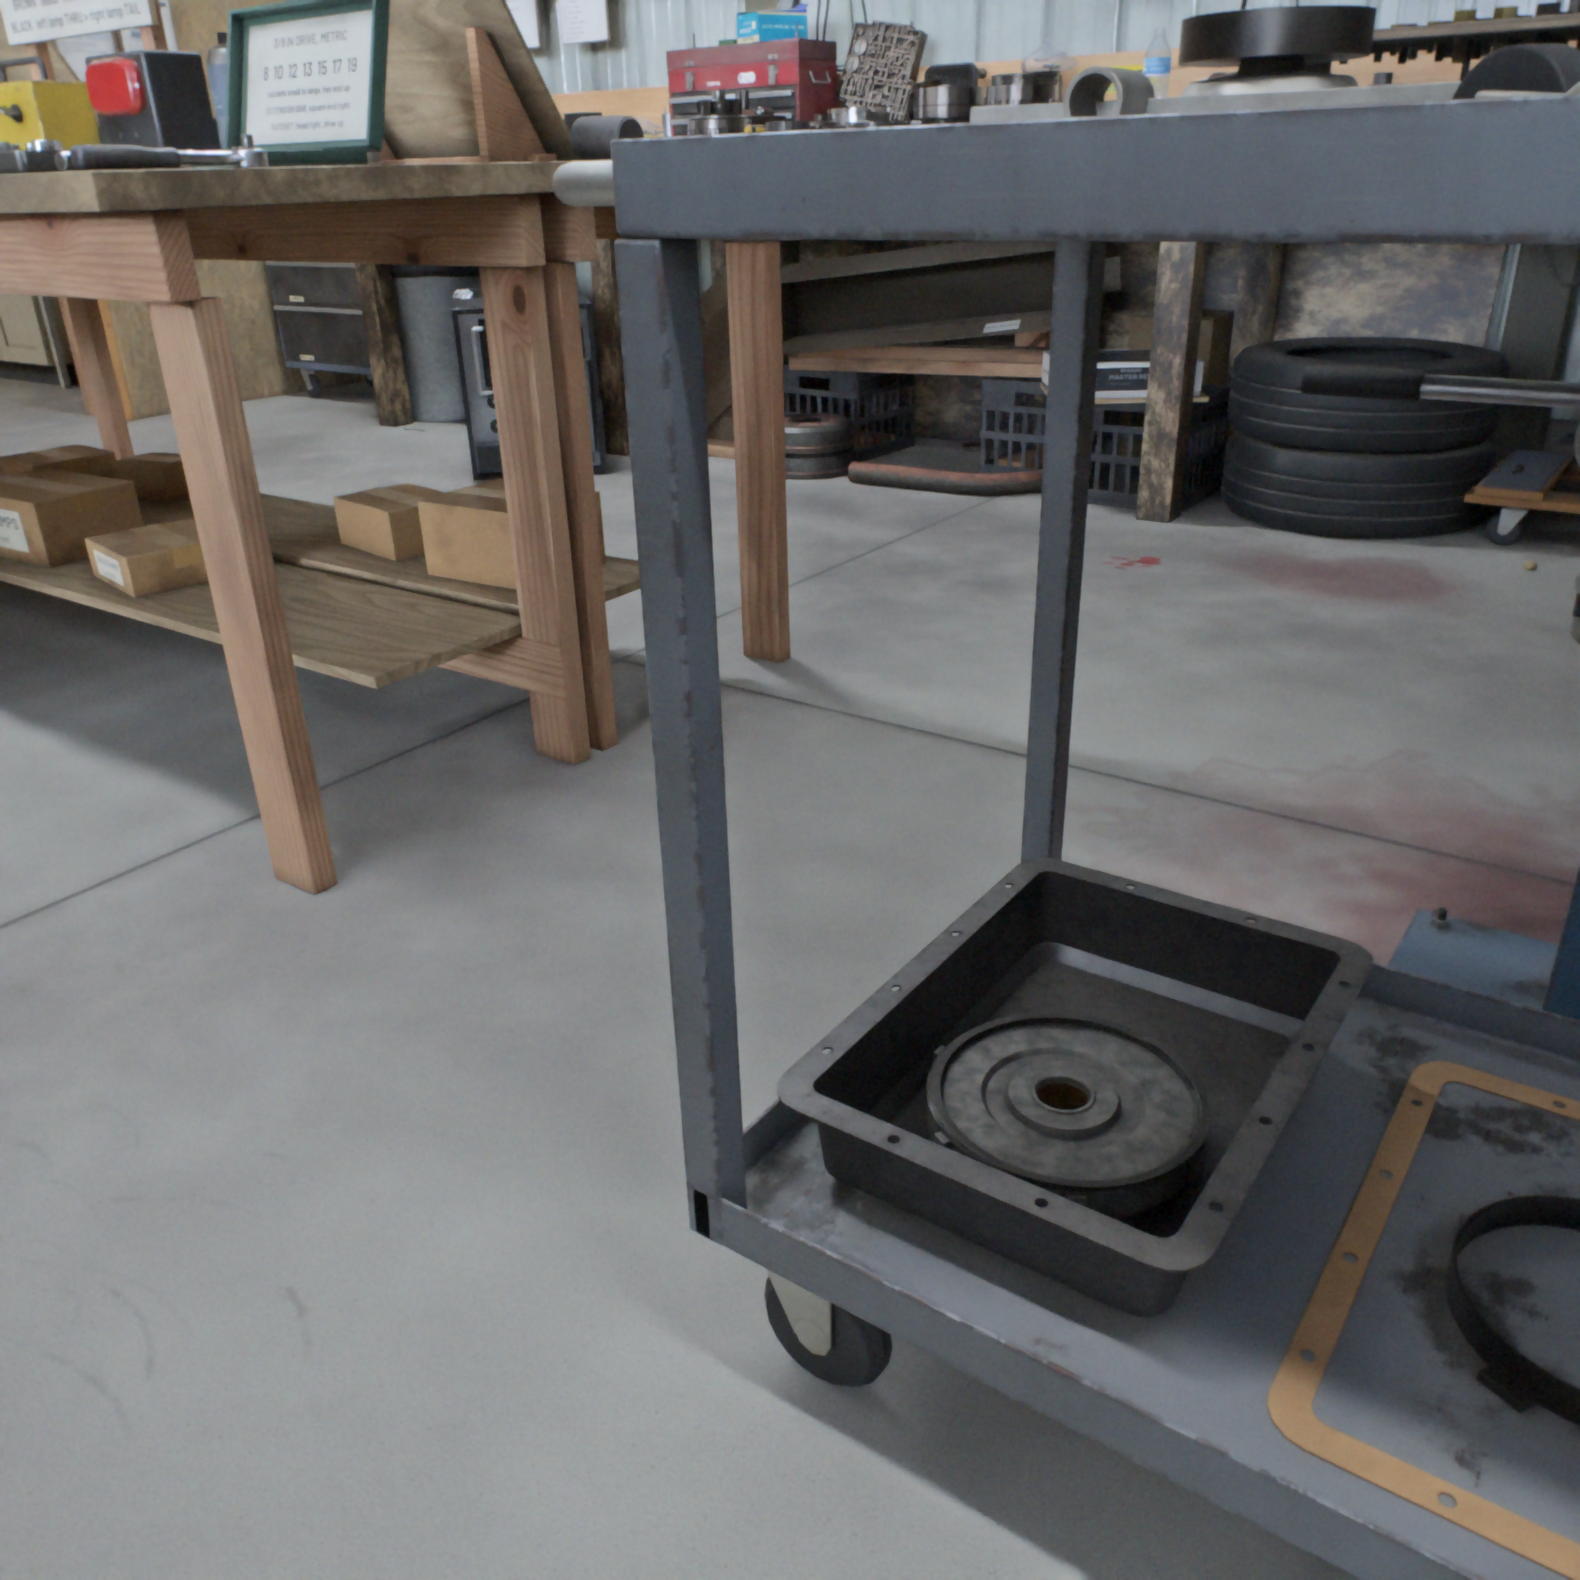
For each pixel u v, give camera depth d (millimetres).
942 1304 880
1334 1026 1001
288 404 5531
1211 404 3444
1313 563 2990
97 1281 1126
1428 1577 679
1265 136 480
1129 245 3953
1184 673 2378
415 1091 1349
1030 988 1207
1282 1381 816
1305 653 2455
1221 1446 778
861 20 4224
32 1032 1461
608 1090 1342
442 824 1904
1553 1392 788
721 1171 913
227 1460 965
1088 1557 881
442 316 4845
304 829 1685
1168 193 506
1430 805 1874
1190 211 504
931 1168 871
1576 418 3503
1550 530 3191
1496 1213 918
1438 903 1630
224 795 2014
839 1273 871
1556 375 3431
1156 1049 1046
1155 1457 763
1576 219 436
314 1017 1473
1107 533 3277
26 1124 1318
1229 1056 1108
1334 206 475
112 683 2482
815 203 595
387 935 1628
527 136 1923
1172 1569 872
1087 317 1076
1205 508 3482
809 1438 969
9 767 2134
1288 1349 838
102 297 1433
